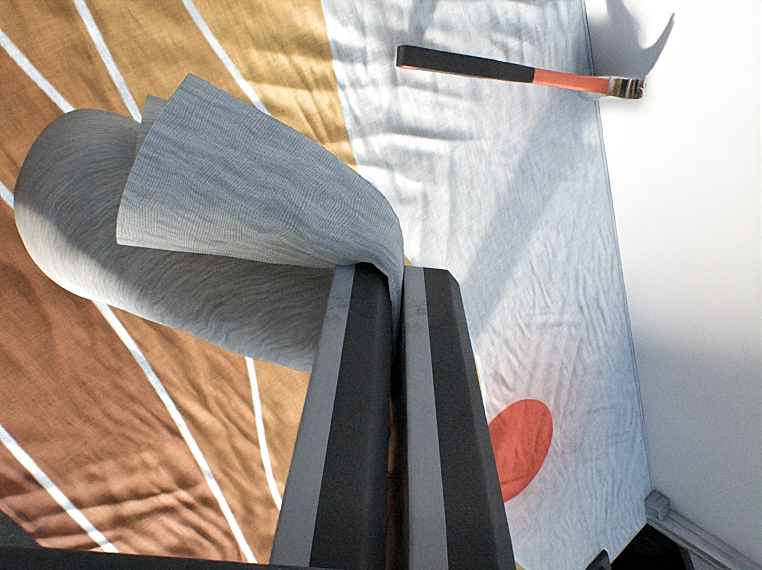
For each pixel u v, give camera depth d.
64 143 0.231
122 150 0.209
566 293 0.891
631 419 1.119
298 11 0.539
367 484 0.051
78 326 0.509
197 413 0.597
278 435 0.662
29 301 0.482
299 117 0.568
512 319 0.836
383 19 0.589
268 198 0.084
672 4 0.655
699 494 1.142
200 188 0.084
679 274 0.866
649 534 1.702
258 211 0.084
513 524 0.990
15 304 0.477
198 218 0.086
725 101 0.669
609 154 0.843
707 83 0.674
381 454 0.056
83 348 0.516
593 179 0.850
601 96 0.716
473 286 0.772
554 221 0.827
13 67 0.433
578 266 0.889
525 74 0.650
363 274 0.088
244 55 0.523
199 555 0.647
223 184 0.084
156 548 0.614
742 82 0.643
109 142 0.218
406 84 0.626
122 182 0.180
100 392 0.535
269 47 0.533
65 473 0.539
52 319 0.495
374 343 0.071
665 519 1.242
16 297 0.476
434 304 0.082
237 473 0.645
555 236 0.838
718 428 0.990
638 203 0.852
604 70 0.771
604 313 0.965
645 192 0.831
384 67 0.605
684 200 0.787
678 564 1.874
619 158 0.833
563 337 0.919
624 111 0.783
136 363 0.546
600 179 0.859
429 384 0.065
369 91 0.603
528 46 0.708
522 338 0.862
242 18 0.513
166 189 0.085
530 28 0.701
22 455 0.513
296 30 0.543
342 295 0.081
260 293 0.123
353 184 0.088
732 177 0.714
